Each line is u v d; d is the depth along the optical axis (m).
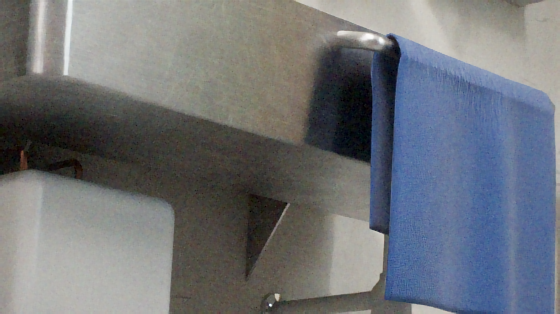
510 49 3.078
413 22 2.849
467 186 2.036
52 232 1.865
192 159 2.053
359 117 2.019
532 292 2.107
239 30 1.864
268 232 2.403
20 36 1.686
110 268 1.925
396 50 1.974
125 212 1.957
